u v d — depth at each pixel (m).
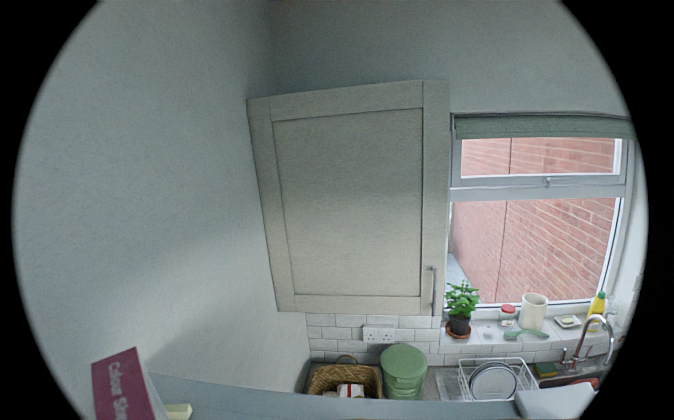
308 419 0.291
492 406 0.279
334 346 1.386
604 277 1.258
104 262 0.348
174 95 0.493
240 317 0.724
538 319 1.225
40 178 0.260
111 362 0.199
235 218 0.719
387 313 0.920
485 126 1.022
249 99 0.784
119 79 0.368
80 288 0.309
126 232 0.388
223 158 0.668
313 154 0.810
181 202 0.515
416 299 0.888
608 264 1.233
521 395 0.273
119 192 0.377
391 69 0.985
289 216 0.880
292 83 1.053
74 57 0.288
